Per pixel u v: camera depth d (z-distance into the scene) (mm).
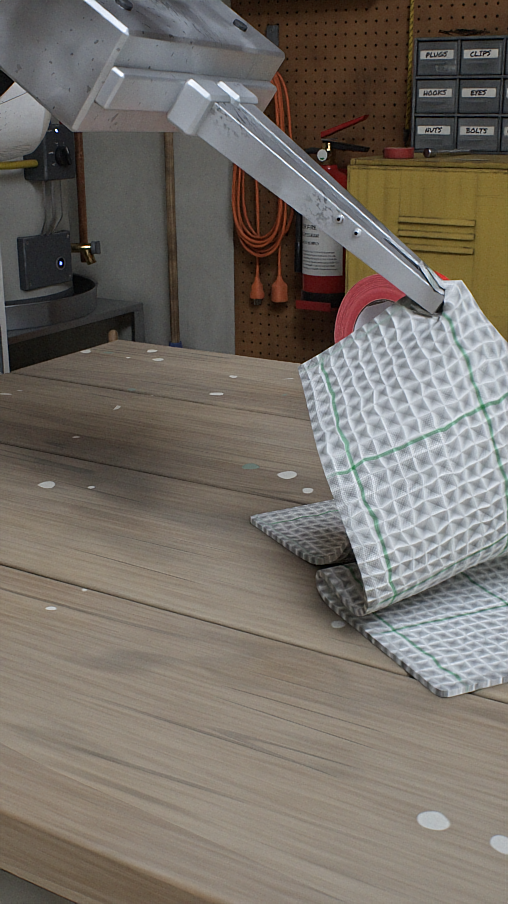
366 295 670
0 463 590
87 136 3001
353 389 395
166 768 323
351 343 405
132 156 2943
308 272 2605
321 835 294
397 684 368
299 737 338
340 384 399
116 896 290
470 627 401
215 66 416
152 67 380
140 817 301
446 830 295
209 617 416
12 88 955
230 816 302
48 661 384
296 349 2838
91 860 292
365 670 377
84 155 3023
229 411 683
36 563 464
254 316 2877
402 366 387
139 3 386
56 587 442
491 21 2376
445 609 415
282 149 401
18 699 360
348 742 336
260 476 567
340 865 282
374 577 378
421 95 2308
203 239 2896
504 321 2064
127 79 363
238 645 395
